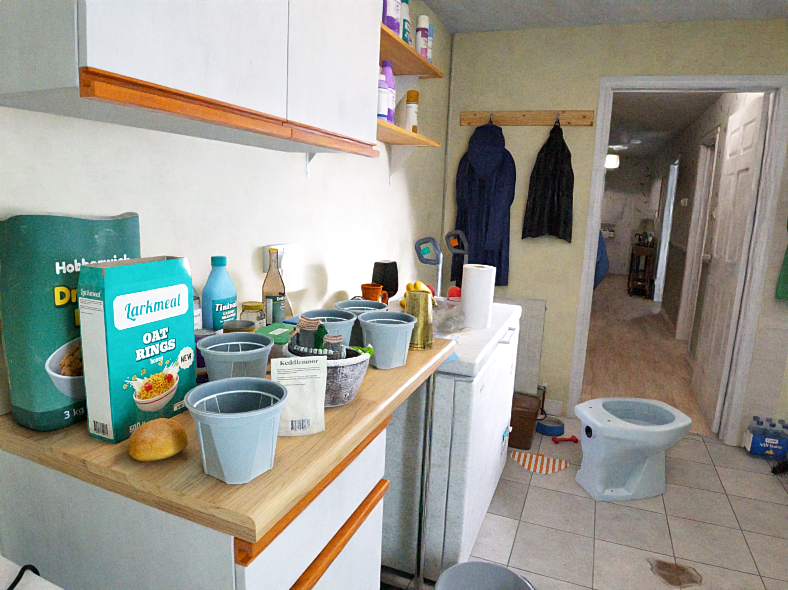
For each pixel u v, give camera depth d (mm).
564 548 1969
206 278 1368
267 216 1593
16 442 829
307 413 885
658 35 2734
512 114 3072
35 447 810
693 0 2399
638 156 9687
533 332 3144
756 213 2746
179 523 706
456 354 1595
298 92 1125
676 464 2661
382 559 1799
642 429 2181
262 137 1232
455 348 1670
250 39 956
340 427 925
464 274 1936
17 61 704
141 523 737
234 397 816
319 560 879
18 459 835
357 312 1353
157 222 1192
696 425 3164
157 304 869
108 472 748
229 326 1210
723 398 3002
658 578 1809
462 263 3050
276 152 1600
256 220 1544
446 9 2740
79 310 797
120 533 760
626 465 2320
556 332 3190
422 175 2911
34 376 813
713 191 4280
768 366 2779
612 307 6916
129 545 757
